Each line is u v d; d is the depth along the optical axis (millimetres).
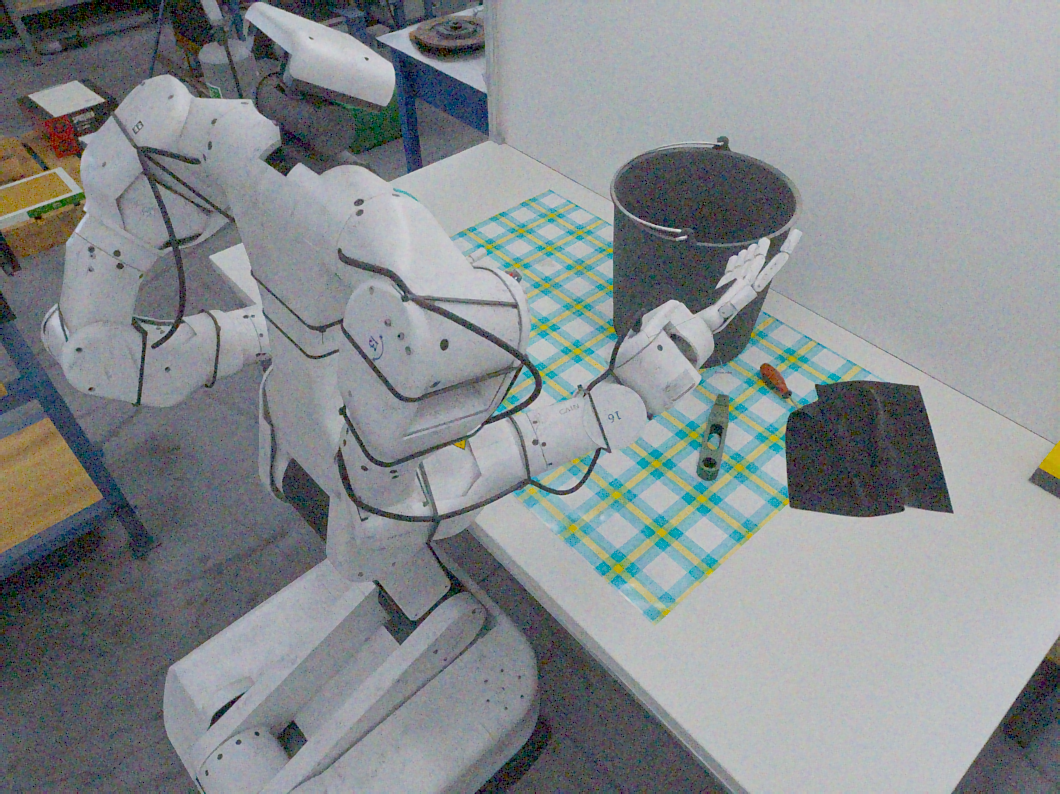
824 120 1185
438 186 1706
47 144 3262
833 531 1047
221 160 771
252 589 1906
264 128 754
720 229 1347
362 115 3388
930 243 1151
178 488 2133
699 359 921
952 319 1184
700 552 1024
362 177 687
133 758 1622
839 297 1324
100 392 874
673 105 1398
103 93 3287
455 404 703
